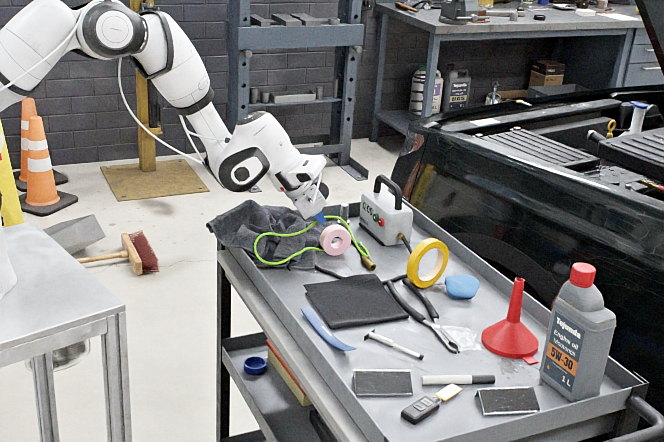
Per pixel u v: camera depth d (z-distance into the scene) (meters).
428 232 1.998
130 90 4.601
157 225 3.950
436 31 4.426
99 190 4.304
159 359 2.916
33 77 1.487
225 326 2.047
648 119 3.327
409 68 5.329
